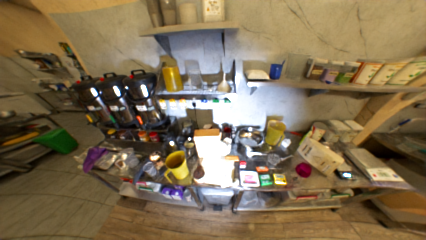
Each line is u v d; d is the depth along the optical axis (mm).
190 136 1071
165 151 817
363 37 612
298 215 1090
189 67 851
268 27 656
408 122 931
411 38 605
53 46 2636
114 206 1186
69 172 1527
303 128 1131
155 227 1050
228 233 1013
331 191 916
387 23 568
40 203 1197
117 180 1468
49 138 1589
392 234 927
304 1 550
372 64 562
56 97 3697
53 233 986
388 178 647
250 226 1053
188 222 1099
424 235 949
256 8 602
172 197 1145
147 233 999
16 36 2580
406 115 927
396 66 558
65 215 1090
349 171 711
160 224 1073
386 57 665
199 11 633
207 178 776
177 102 1053
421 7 539
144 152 943
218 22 503
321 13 572
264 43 715
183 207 1224
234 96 706
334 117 1015
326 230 951
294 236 945
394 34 595
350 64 591
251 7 601
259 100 978
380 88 603
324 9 558
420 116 925
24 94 2812
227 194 946
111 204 1202
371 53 659
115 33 716
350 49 661
